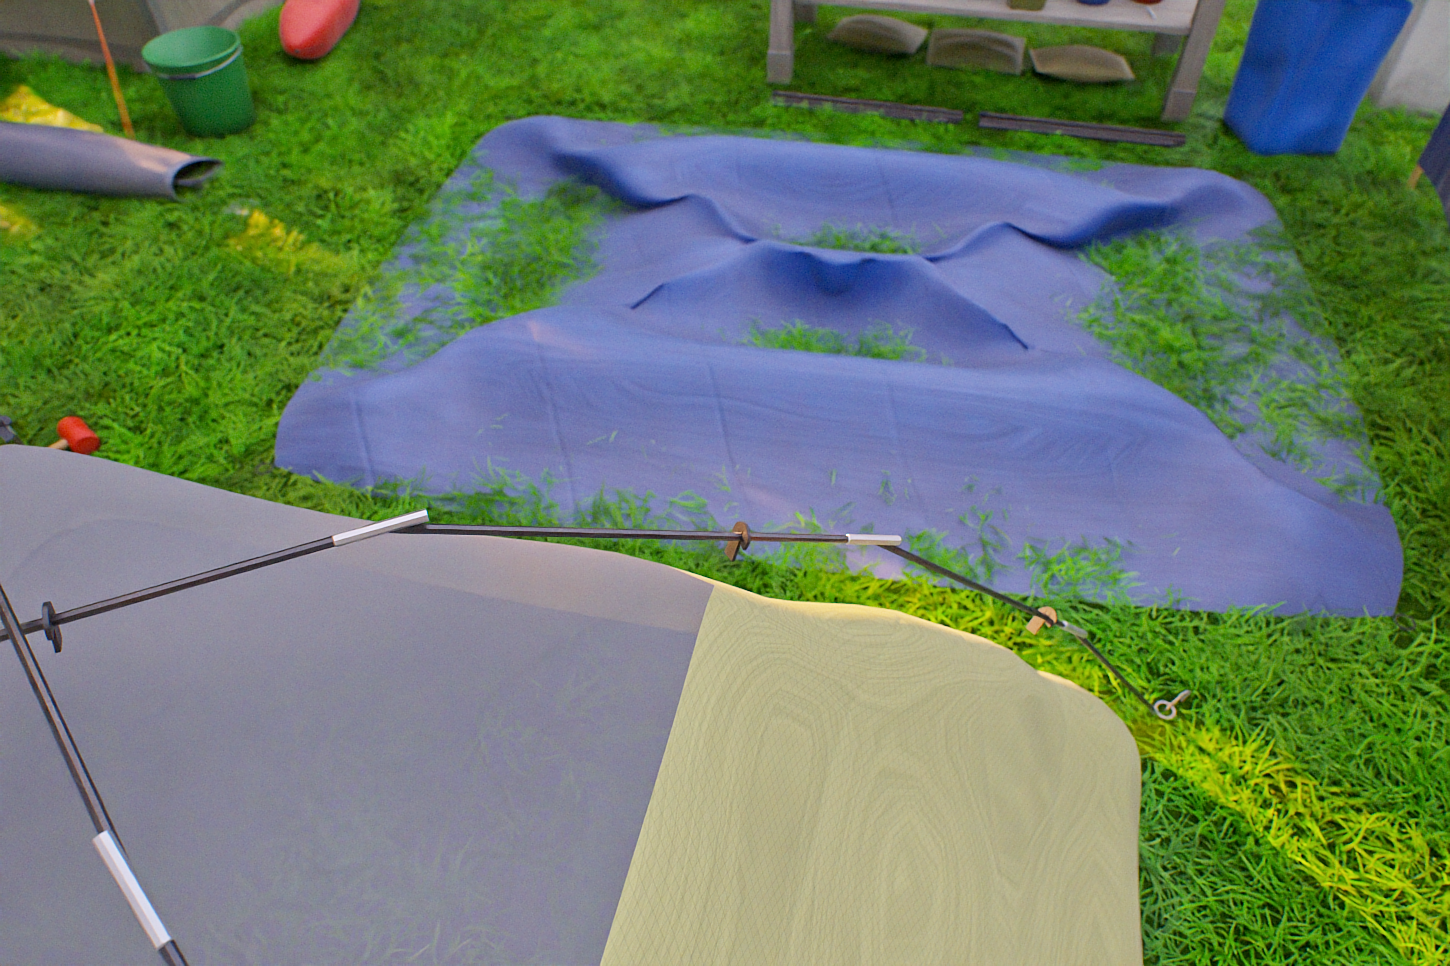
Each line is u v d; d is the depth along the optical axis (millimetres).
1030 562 1995
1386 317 2532
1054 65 3414
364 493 2141
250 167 3023
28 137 2910
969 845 1169
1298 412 2271
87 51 3586
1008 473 2089
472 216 2901
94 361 2429
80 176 2885
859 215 2792
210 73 3079
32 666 652
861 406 2130
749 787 917
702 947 813
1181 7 3194
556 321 2297
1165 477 2079
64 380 2343
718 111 3336
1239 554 1954
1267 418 2285
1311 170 3018
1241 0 3917
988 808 1215
